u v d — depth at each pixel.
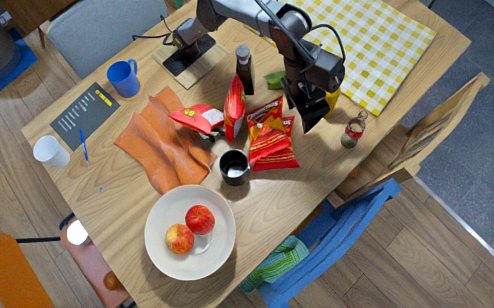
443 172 1.774
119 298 1.173
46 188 1.798
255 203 0.983
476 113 1.895
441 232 1.661
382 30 1.181
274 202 0.983
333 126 1.063
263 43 1.184
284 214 0.969
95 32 1.147
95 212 0.983
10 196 1.785
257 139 0.934
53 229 1.715
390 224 1.685
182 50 1.099
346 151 1.033
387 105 1.086
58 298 1.590
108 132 1.076
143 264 0.928
